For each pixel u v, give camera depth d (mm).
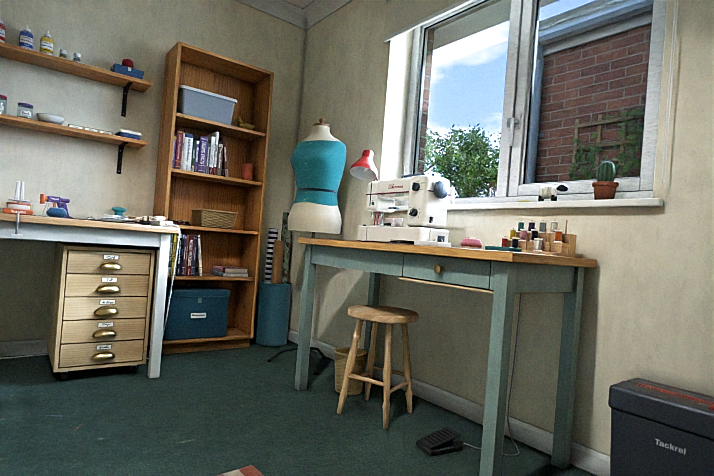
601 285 1580
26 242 2387
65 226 1938
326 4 3104
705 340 1336
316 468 1434
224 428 1676
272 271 3052
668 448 1209
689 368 1363
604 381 1552
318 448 1574
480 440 1750
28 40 2260
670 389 1328
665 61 1467
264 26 3160
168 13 2768
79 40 2491
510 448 1699
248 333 2919
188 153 2640
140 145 2586
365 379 1865
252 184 2893
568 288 1548
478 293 1988
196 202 2892
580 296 1577
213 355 2670
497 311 1319
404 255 1658
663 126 1460
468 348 2012
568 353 1568
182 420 1718
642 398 1258
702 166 1370
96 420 1658
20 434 1505
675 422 1194
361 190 2705
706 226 1352
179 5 2806
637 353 1477
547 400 1708
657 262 1448
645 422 1253
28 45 2261
